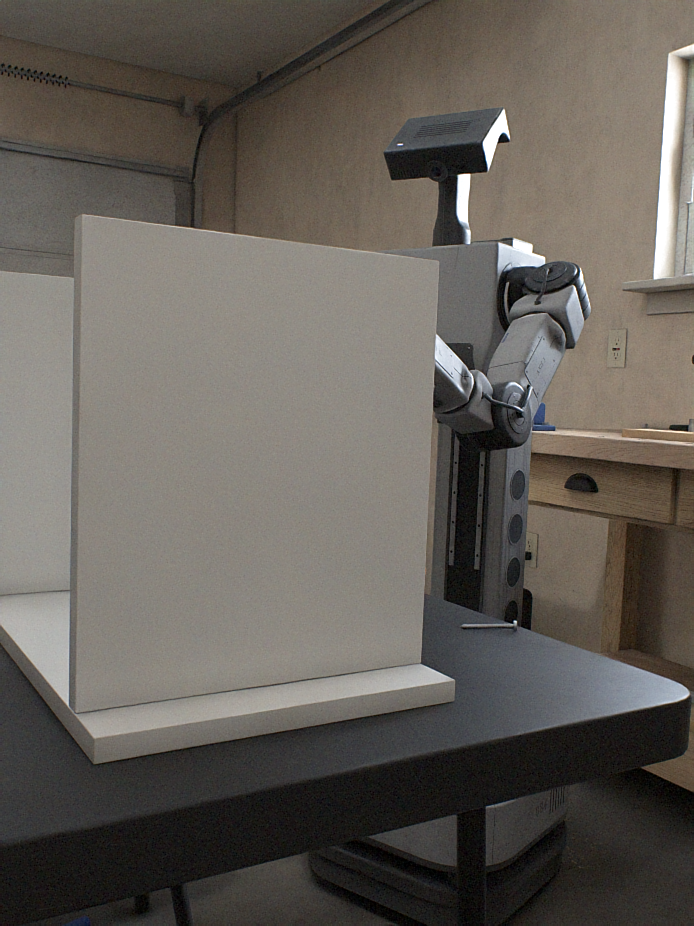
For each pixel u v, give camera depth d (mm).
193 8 4069
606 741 645
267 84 4283
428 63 3591
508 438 1313
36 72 4498
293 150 4559
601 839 2025
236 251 588
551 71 3013
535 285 1529
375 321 647
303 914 1691
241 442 603
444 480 1870
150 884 477
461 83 3416
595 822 2105
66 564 892
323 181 4307
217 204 5119
